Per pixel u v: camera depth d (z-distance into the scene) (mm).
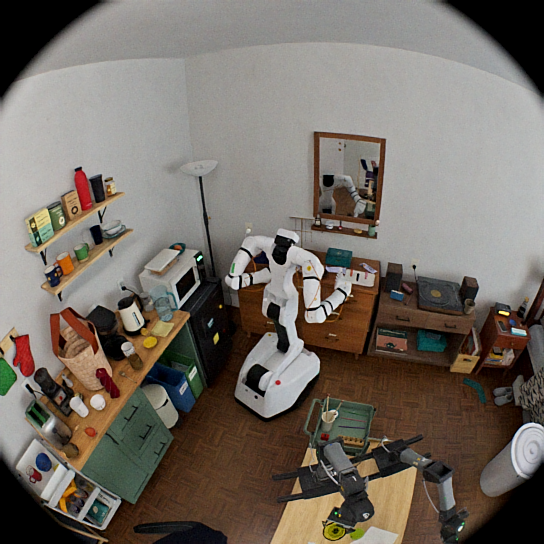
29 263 1220
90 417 1299
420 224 2263
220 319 2563
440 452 1815
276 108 2121
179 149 2387
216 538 1391
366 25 1055
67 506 1030
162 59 1785
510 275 2134
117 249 1941
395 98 1770
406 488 1087
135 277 2182
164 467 1872
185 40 1336
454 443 1848
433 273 2454
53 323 1217
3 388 986
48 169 1215
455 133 1735
